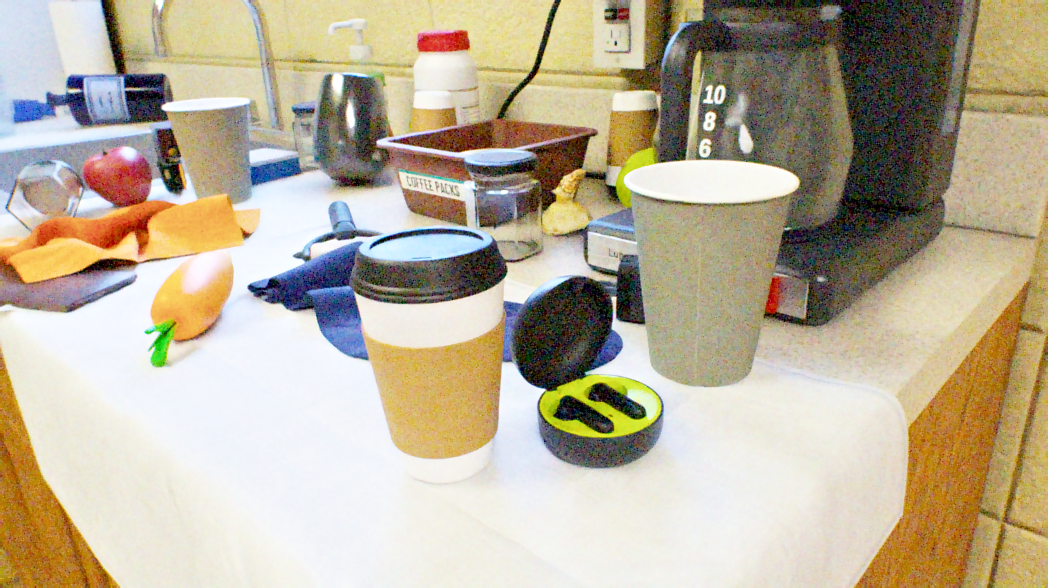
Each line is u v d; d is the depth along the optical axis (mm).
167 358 463
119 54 1916
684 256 371
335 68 1277
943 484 556
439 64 901
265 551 297
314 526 304
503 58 1003
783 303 474
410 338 293
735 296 379
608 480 330
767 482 320
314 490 328
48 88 1777
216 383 429
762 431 362
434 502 319
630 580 270
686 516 303
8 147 1272
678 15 808
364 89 860
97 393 424
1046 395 669
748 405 386
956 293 519
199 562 348
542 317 361
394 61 1162
